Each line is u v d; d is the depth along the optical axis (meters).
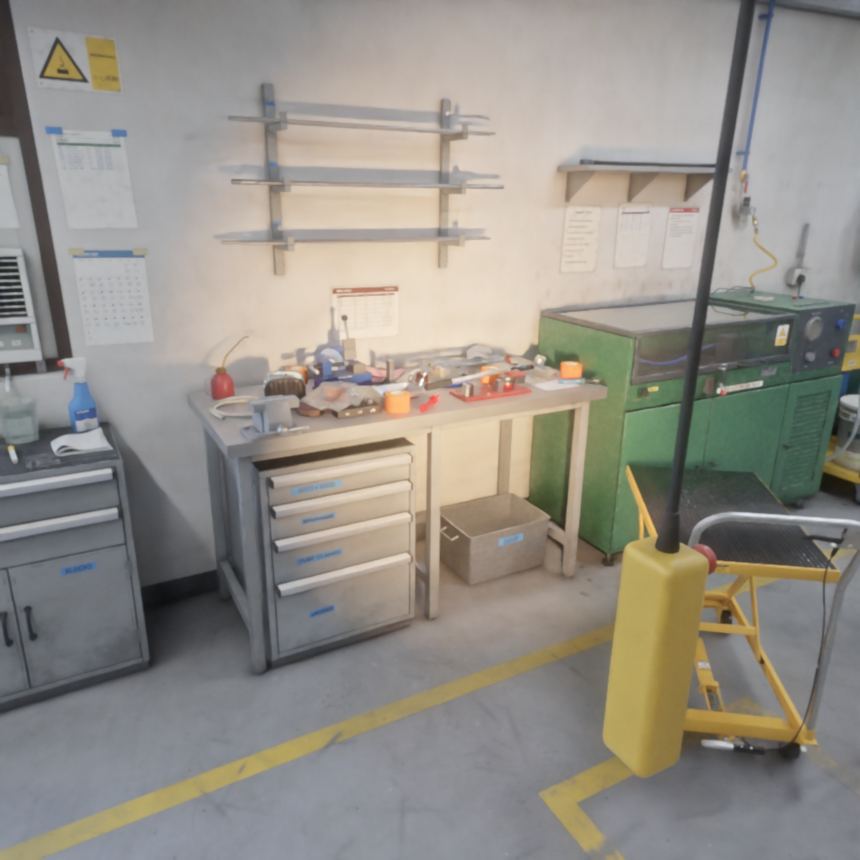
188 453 2.703
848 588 3.016
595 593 2.940
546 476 3.417
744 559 1.950
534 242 3.185
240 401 2.485
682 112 3.374
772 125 3.682
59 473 2.106
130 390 2.535
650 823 1.883
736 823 1.890
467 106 2.838
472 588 2.964
